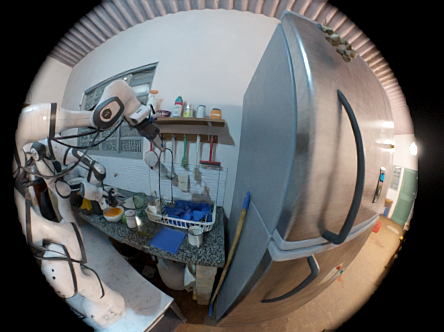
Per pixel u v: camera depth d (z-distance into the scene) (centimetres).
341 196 13.5
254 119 44.7
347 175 12.7
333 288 41.9
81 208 48.2
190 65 76.2
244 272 29.9
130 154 96.2
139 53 71.6
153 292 27.9
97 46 58.2
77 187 52.3
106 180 98.4
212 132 86.9
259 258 23.7
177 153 90.7
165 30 64.7
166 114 74.6
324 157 13.0
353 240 15.4
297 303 25.0
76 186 51.4
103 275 23.8
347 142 11.8
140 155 95.9
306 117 13.8
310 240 15.4
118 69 75.0
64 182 32.9
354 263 55.1
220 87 79.9
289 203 17.6
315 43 8.4
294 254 16.3
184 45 71.0
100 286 12.2
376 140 10.0
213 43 70.2
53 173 22.3
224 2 42.2
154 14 49.6
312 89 11.5
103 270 26.4
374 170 11.4
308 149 13.9
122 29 53.3
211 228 64.3
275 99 24.6
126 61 73.2
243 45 69.4
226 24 62.6
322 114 11.8
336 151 12.5
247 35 65.7
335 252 16.0
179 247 47.9
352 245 15.9
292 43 11.4
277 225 19.9
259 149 37.4
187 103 83.3
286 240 16.2
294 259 16.6
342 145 12.1
